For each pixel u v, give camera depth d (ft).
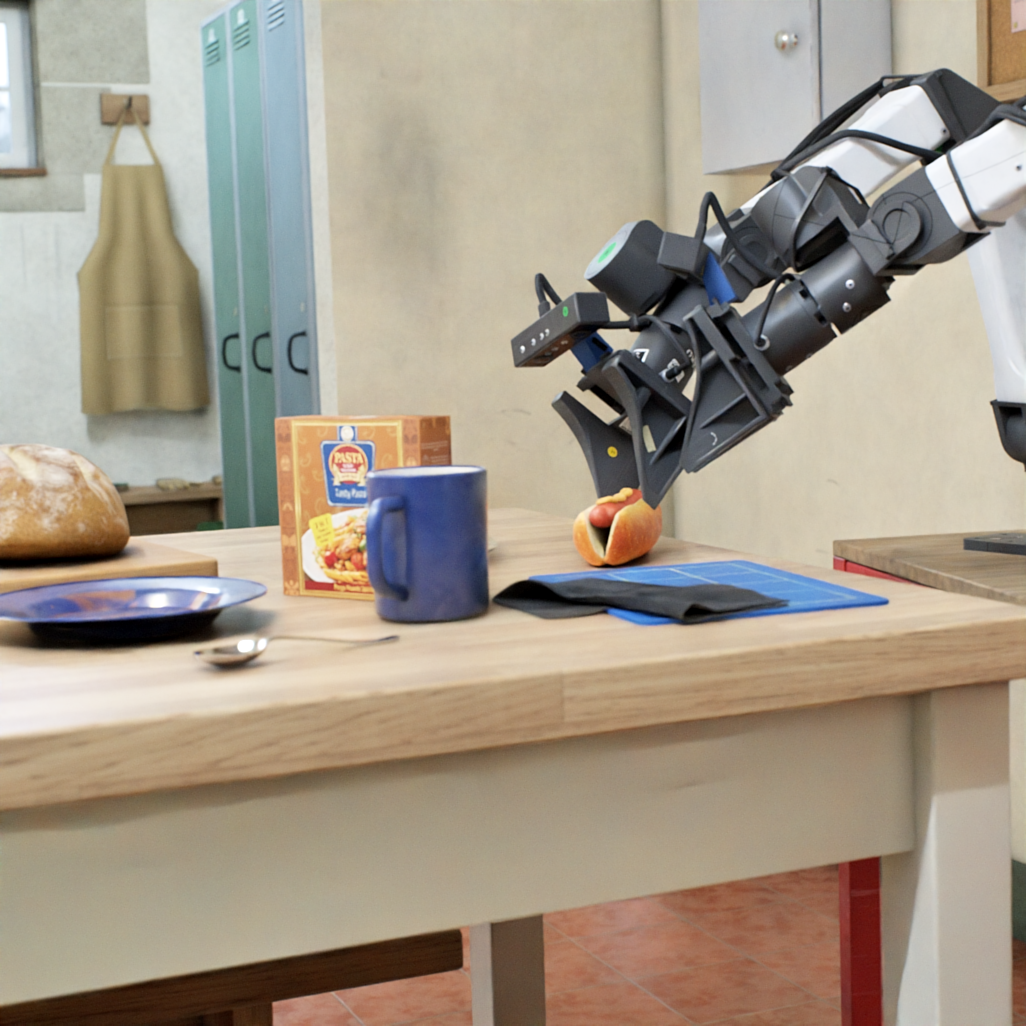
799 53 9.606
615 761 3.562
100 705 3.176
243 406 16.098
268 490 15.547
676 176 11.945
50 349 20.434
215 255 16.620
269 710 3.146
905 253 4.517
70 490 4.535
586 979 8.878
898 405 9.874
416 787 3.404
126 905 3.208
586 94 11.818
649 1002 8.550
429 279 11.497
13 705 3.202
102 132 20.469
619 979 8.862
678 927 9.588
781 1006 8.441
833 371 10.426
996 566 5.439
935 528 9.649
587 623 3.855
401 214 11.393
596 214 11.908
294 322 14.509
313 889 3.341
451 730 3.280
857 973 6.247
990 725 3.824
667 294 5.231
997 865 3.859
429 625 3.902
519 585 4.182
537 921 6.201
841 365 10.348
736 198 11.271
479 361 11.668
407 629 3.861
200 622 3.911
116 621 3.725
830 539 10.577
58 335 20.457
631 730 3.430
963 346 9.324
